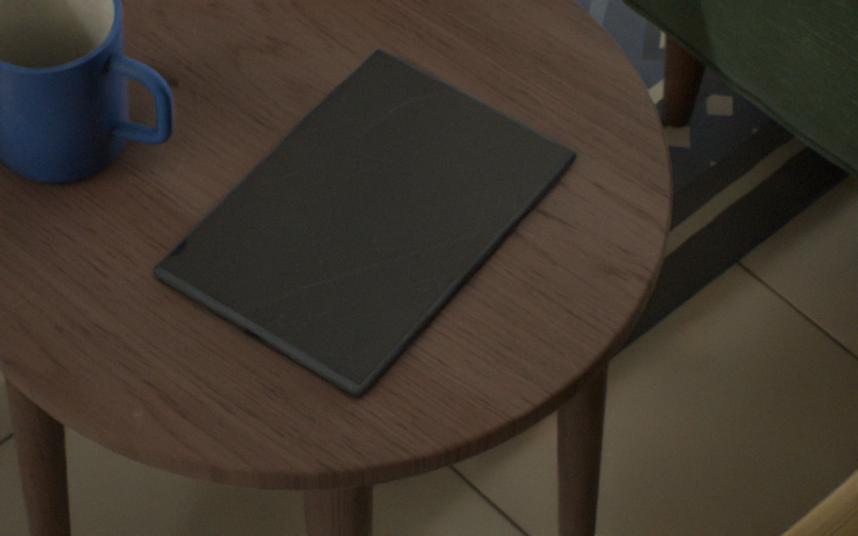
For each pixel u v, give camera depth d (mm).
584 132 1262
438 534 1706
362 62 1282
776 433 1768
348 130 1249
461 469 1742
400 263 1193
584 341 1174
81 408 1141
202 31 1304
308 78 1283
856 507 856
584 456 1489
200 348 1166
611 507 1723
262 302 1175
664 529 1712
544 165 1237
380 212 1214
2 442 1748
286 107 1269
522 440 1759
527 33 1308
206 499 1720
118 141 1232
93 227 1213
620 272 1202
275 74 1284
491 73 1288
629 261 1207
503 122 1255
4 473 1730
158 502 1717
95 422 1137
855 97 1643
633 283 1198
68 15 1229
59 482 1437
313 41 1300
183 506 1716
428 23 1311
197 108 1267
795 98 1700
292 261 1192
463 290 1193
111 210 1221
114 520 1707
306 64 1289
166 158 1244
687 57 1872
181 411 1142
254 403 1146
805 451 1758
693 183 1915
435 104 1262
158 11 1313
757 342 1822
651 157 1252
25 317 1176
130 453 1137
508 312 1185
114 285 1190
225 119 1263
